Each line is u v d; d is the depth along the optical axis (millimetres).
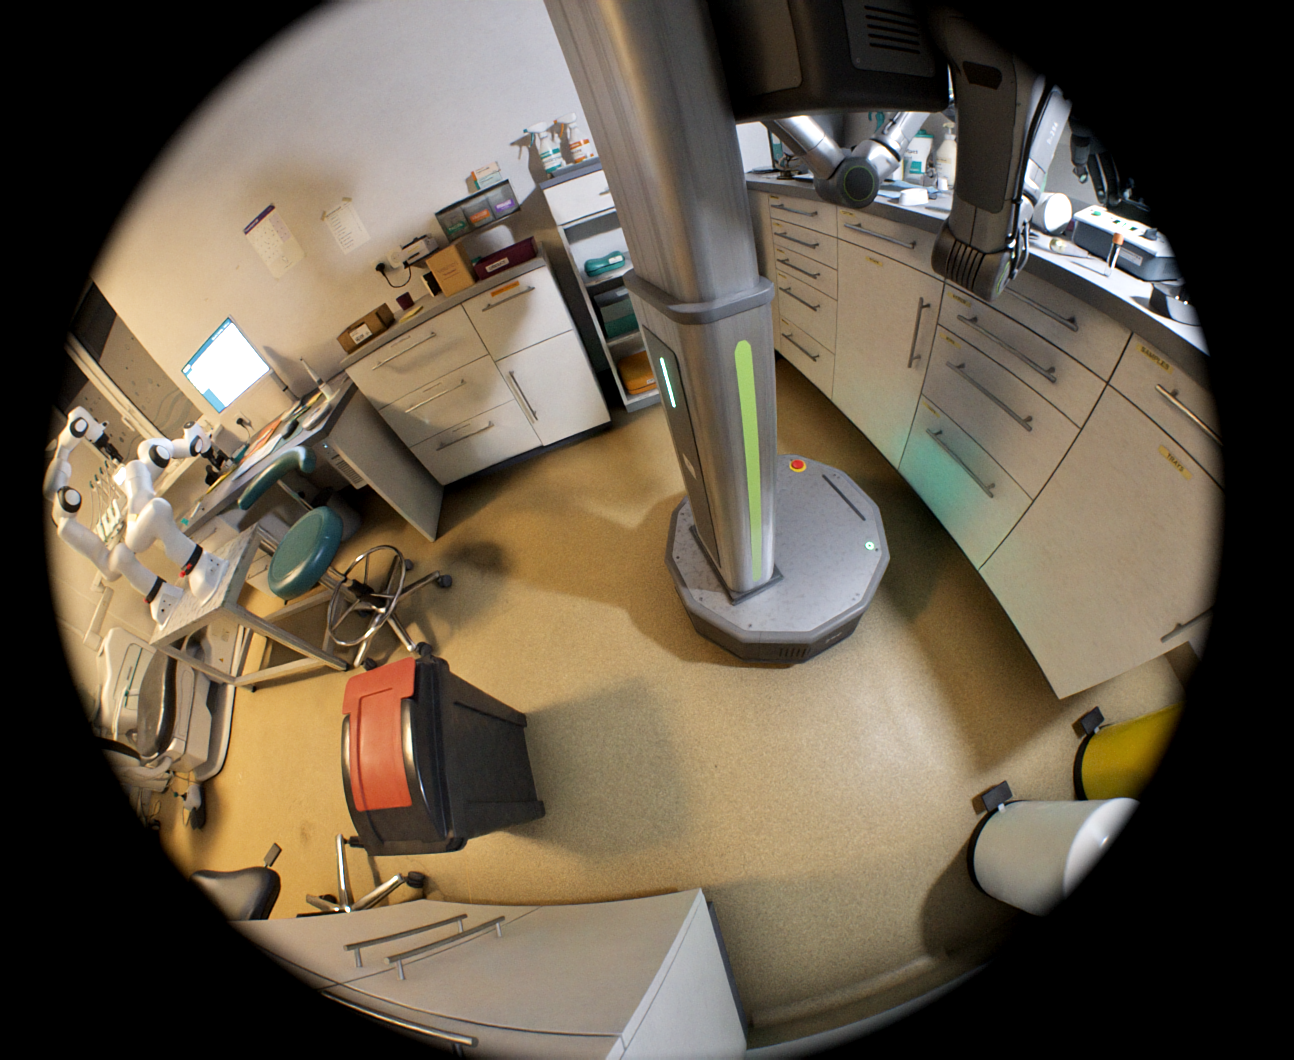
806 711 852
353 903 602
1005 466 645
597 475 1628
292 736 1139
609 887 675
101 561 681
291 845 807
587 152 1000
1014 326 498
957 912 396
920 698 766
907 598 943
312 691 1275
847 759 741
